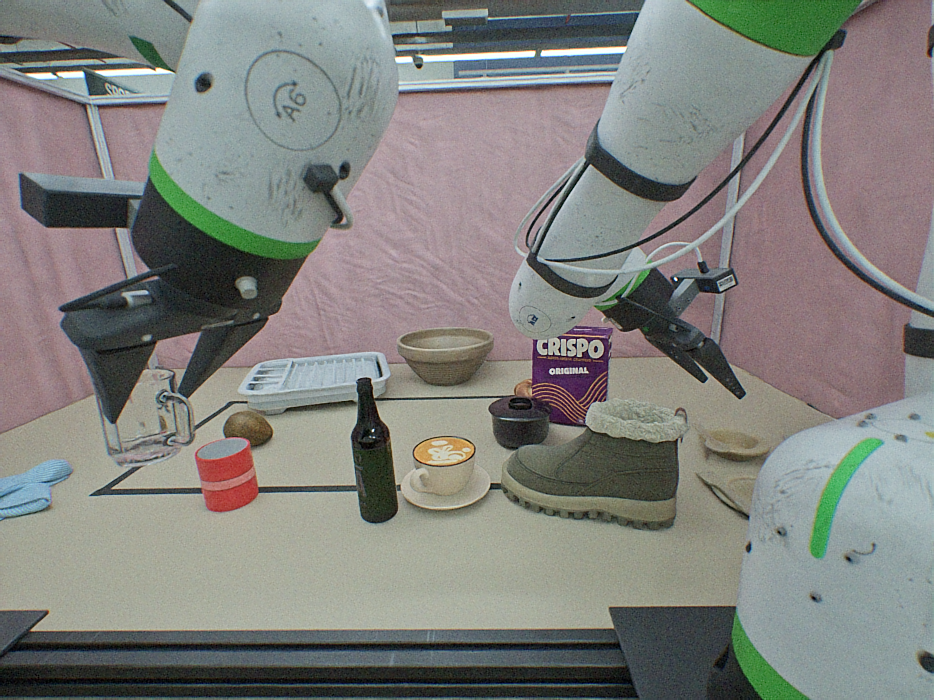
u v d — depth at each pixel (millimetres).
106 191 308
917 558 215
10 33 292
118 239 1385
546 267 487
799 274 1061
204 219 243
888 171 825
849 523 232
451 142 1306
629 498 631
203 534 656
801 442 272
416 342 1374
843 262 315
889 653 232
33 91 1138
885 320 843
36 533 671
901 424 263
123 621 509
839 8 263
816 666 258
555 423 991
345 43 198
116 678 425
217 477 690
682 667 385
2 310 1052
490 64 6442
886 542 222
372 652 416
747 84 296
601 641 420
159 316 297
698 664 387
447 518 673
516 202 1347
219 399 1215
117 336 283
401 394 1205
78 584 567
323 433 981
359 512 695
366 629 440
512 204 1349
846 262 314
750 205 1251
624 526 641
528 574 558
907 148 791
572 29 5150
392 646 427
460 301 1436
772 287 1169
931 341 337
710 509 673
